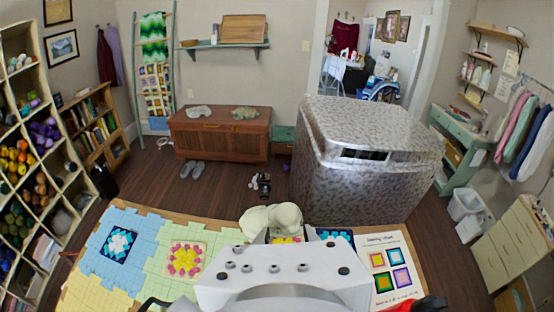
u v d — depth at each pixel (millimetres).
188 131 1782
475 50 1255
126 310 290
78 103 1132
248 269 86
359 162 704
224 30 1560
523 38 530
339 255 96
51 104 721
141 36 1519
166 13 1469
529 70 584
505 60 877
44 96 670
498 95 1090
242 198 1651
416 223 1445
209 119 1771
